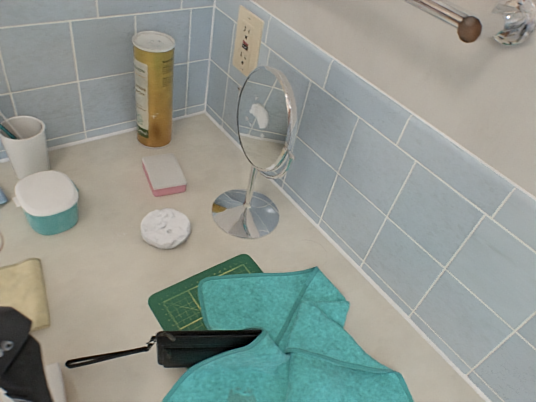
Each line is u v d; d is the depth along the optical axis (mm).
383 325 679
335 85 661
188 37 859
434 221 595
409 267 659
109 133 895
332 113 685
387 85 592
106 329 602
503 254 529
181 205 790
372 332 667
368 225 700
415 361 644
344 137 680
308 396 552
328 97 681
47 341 577
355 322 675
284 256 745
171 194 806
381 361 635
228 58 867
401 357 645
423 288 650
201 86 958
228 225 764
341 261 758
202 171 864
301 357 590
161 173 802
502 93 475
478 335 597
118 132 905
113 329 603
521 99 462
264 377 584
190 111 986
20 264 639
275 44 741
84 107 824
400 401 595
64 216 681
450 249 589
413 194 609
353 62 626
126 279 663
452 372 641
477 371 618
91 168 820
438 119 547
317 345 612
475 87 497
